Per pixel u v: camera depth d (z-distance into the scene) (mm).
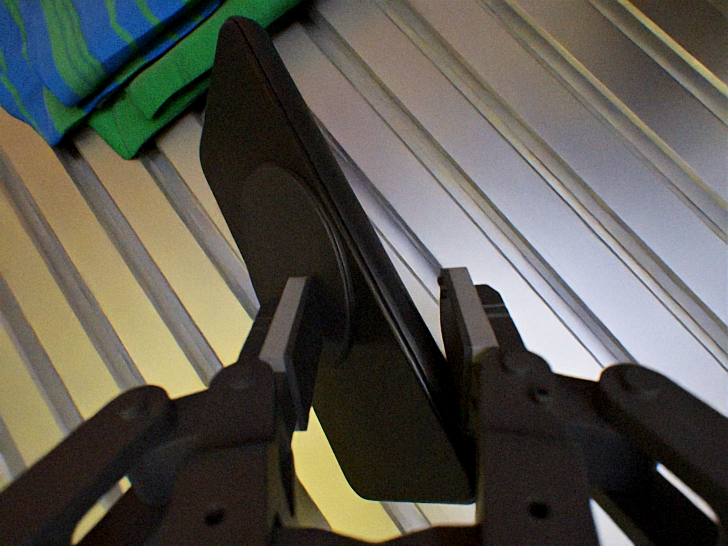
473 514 148
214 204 179
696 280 148
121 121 182
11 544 55
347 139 175
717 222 158
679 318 158
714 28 160
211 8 174
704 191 154
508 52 170
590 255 154
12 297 201
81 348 179
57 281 186
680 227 151
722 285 147
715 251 149
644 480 72
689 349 145
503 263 159
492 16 186
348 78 180
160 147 187
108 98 191
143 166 187
